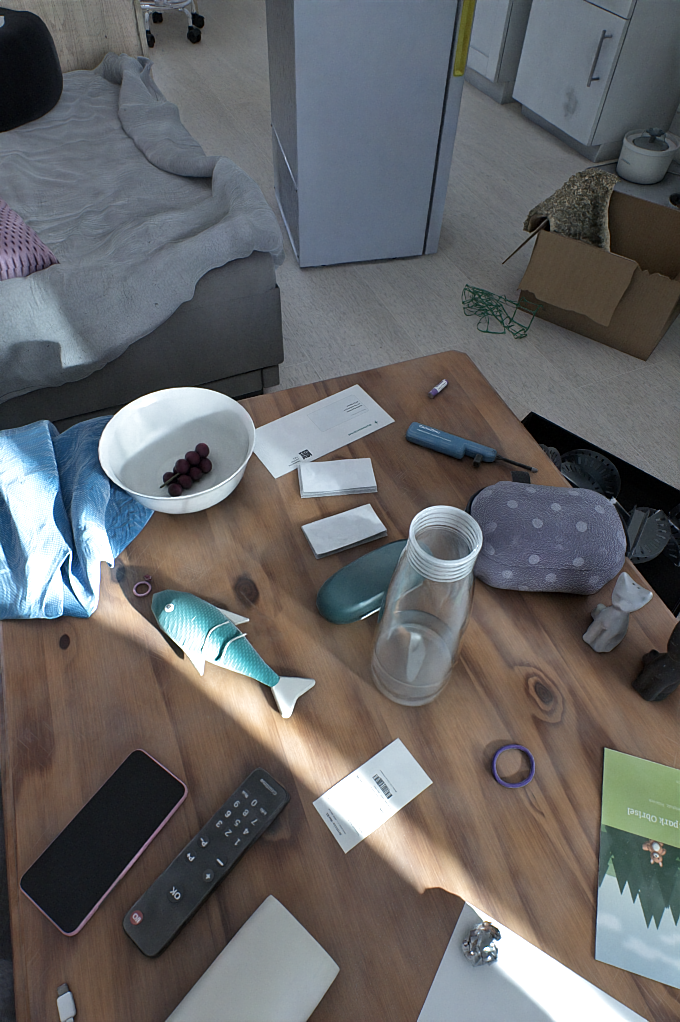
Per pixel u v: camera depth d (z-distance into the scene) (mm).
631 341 1757
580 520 722
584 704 698
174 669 713
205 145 2550
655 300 1648
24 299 1160
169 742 664
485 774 650
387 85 1646
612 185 1836
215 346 1406
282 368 1722
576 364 1756
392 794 636
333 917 572
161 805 617
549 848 610
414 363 1047
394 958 554
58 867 583
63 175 1449
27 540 771
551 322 1868
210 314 1341
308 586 783
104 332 1238
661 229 1842
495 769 650
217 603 766
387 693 689
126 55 1820
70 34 1855
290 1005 486
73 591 768
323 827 617
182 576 788
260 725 677
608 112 2371
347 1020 528
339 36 1540
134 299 1228
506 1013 532
